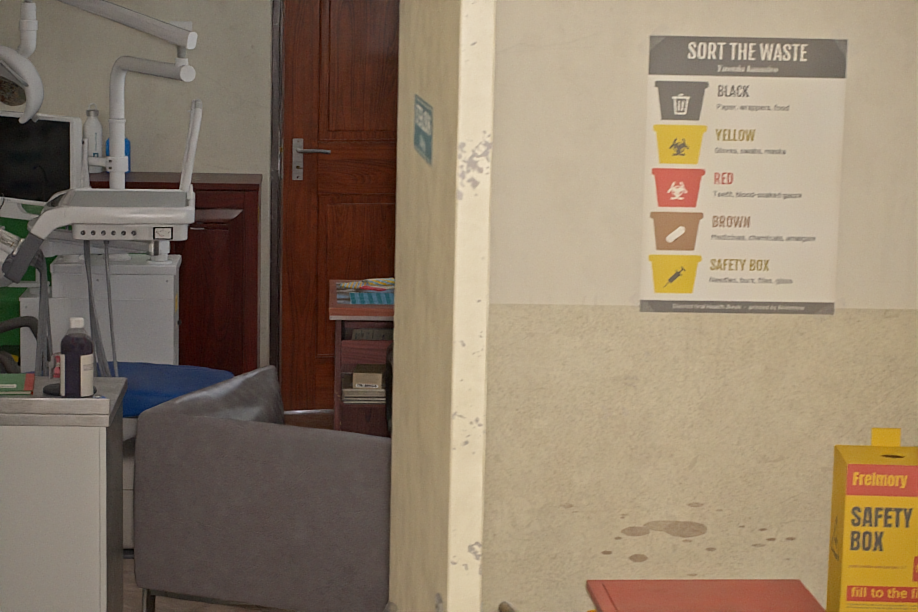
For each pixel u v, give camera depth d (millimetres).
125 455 6704
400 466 3260
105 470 4939
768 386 3453
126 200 6696
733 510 3483
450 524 2590
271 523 5193
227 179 8347
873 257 3427
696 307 3425
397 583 3304
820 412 3464
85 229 6518
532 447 3449
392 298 6892
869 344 3450
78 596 4983
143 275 7117
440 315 2696
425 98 2900
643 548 3485
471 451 2578
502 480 3455
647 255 3408
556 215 3391
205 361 8338
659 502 3474
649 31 3352
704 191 3395
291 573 5195
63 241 6955
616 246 3404
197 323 8313
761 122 3382
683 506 3477
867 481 3290
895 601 3319
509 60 3348
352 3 8565
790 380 3453
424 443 2892
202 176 8430
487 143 2520
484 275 2545
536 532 3472
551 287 3409
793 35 3364
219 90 8528
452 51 2573
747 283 3423
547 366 3429
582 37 3348
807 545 3498
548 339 3422
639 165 3385
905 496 3292
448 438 2598
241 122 8552
